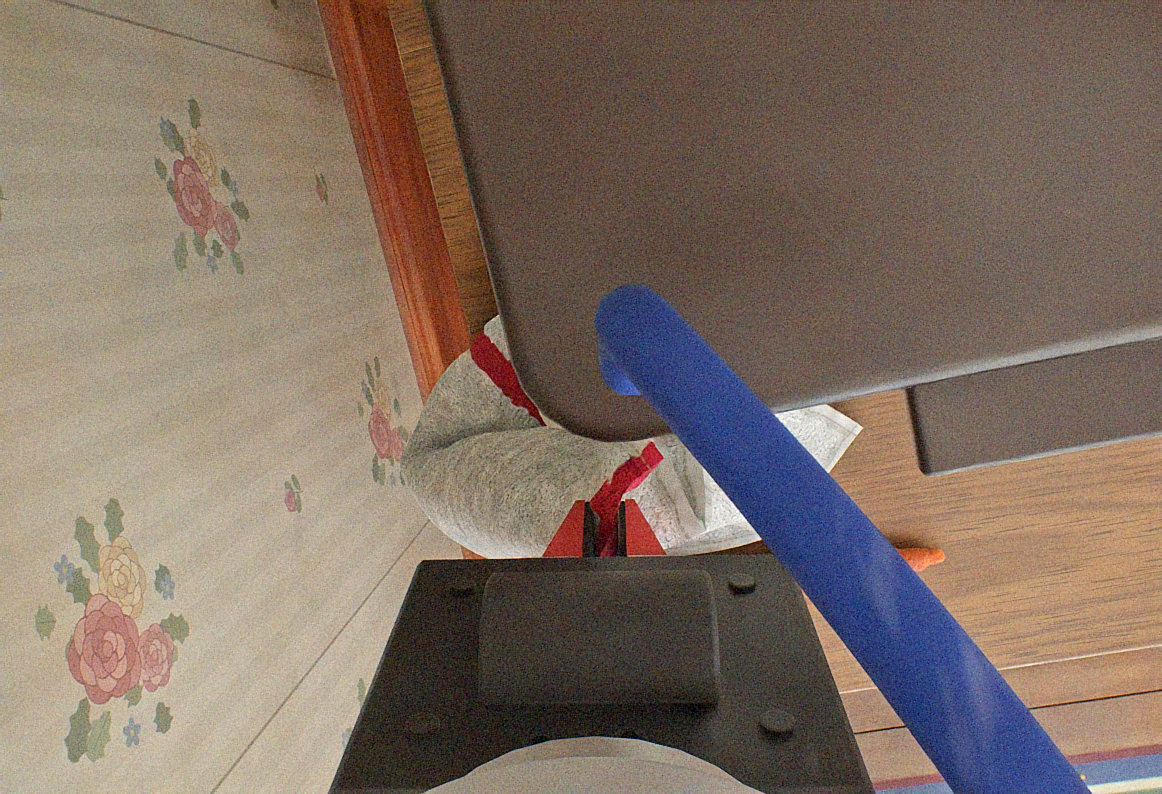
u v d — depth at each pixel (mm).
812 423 481
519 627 188
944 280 174
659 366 86
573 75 175
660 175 177
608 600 191
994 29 165
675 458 322
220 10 801
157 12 701
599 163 178
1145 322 172
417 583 231
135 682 532
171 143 683
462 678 194
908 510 503
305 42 973
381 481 936
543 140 178
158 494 587
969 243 173
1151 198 168
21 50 546
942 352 177
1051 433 182
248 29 847
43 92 557
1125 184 168
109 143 610
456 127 181
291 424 776
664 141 175
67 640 489
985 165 170
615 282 181
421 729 176
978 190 171
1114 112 166
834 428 487
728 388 83
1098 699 1291
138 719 528
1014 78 167
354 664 799
